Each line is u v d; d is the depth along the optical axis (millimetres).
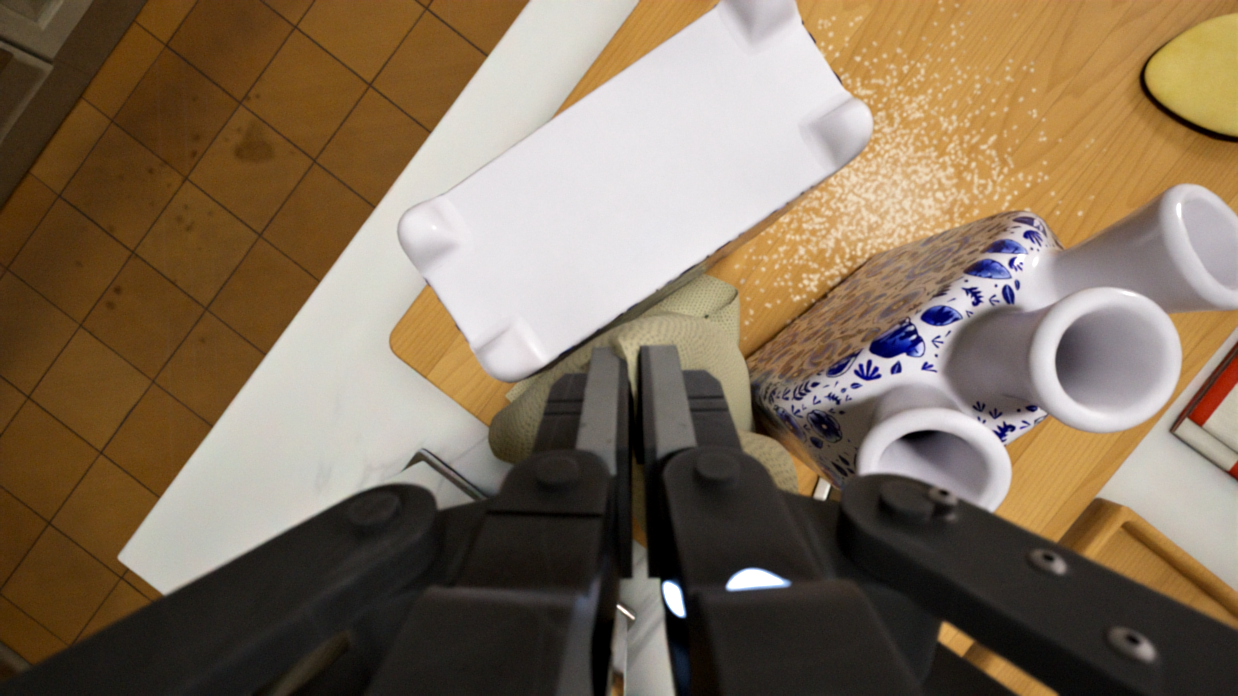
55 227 1165
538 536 53
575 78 385
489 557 50
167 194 1158
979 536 51
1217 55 346
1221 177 362
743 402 253
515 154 165
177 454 1180
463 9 1131
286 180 1152
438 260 164
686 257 165
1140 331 157
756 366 320
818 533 59
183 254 1162
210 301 1166
